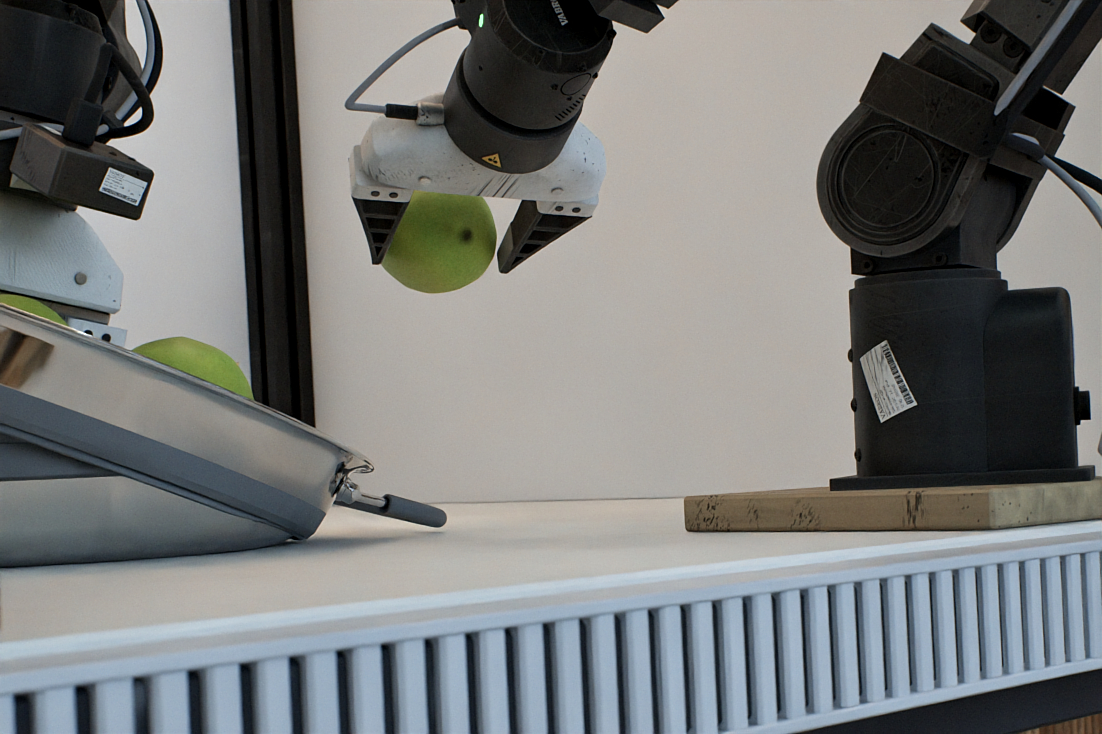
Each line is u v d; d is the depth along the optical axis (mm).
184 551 772
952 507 694
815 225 1318
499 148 896
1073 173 757
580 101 884
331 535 946
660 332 1420
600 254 1460
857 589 559
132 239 1627
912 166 744
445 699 440
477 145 900
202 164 1680
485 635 449
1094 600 649
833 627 549
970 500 688
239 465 760
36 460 729
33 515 735
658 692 495
